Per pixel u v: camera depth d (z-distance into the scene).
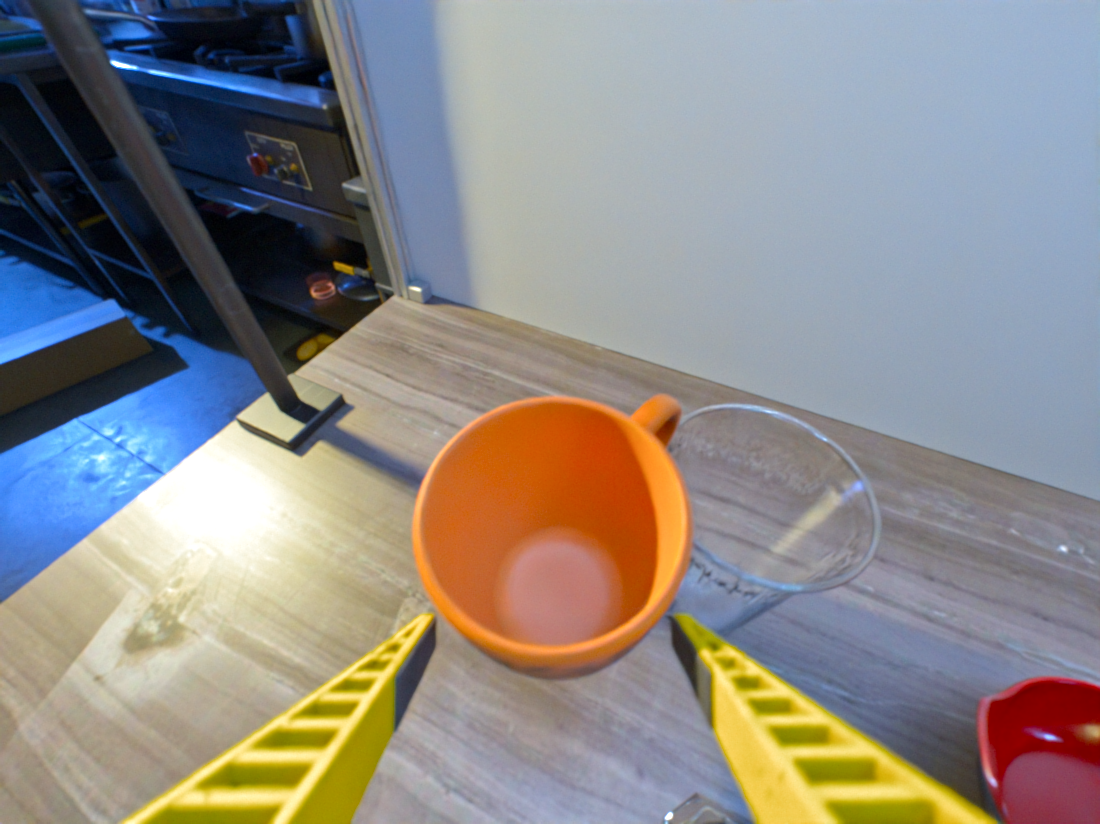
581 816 0.220
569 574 0.205
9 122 1.500
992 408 0.337
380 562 0.305
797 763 0.075
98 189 1.372
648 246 0.371
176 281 2.030
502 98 0.344
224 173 1.215
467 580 0.168
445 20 0.326
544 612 0.196
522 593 0.201
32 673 0.257
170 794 0.068
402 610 0.284
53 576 0.295
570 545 0.213
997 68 0.229
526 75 0.327
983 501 0.346
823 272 0.327
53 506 1.257
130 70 1.097
